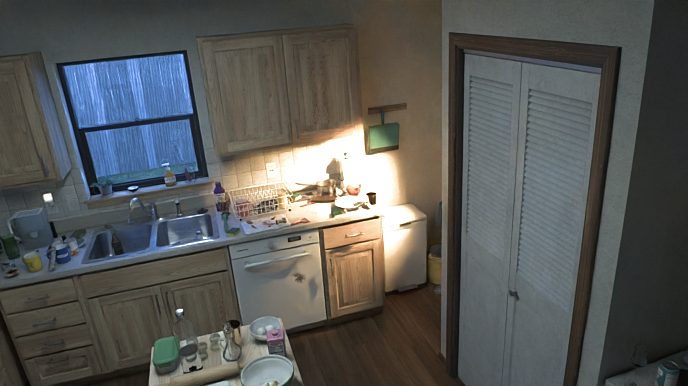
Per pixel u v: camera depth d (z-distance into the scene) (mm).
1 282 2769
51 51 3014
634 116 1470
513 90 2070
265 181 3732
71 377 3103
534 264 2141
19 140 2835
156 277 3063
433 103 3955
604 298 1719
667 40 1396
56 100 3113
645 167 1533
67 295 2925
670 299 1799
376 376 3171
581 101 1726
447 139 2647
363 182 3992
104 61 3202
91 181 3421
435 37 3775
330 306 3540
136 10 3089
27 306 2871
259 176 3704
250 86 3151
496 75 2169
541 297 2127
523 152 2078
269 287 3348
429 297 3967
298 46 3167
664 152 1538
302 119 3334
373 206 3413
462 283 2831
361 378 3163
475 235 2599
